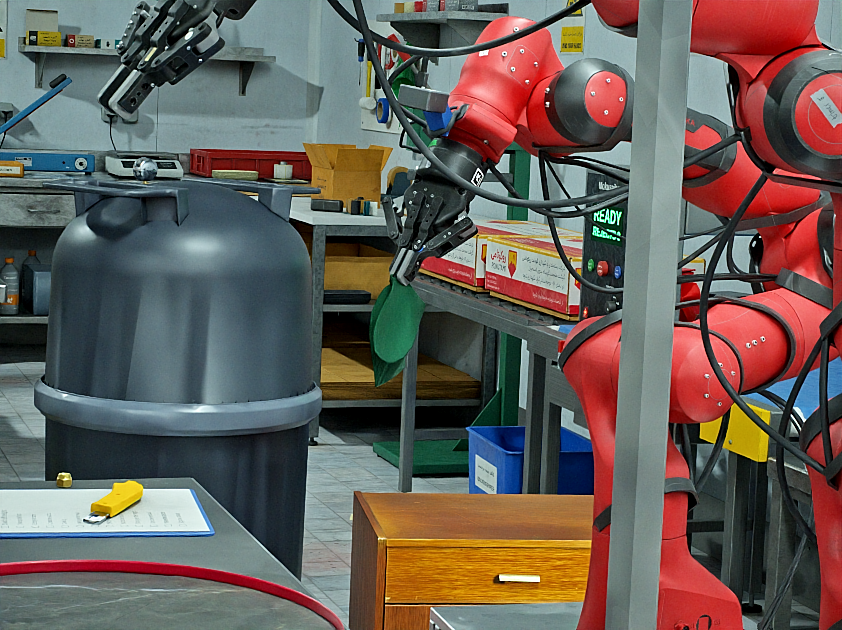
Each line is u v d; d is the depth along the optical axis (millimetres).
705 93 5921
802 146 1638
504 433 5852
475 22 7515
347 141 9450
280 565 1995
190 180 4139
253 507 3859
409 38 8170
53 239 9644
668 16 200
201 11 1637
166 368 3759
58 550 2018
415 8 7907
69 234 3883
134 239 3771
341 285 7536
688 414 2222
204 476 3798
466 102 2297
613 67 2307
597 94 2276
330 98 9727
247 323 3801
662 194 202
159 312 3750
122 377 3772
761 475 5231
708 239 5901
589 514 3887
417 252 2296
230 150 9801
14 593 1842
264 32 9845
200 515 2182
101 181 3940
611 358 2295
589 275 4566
